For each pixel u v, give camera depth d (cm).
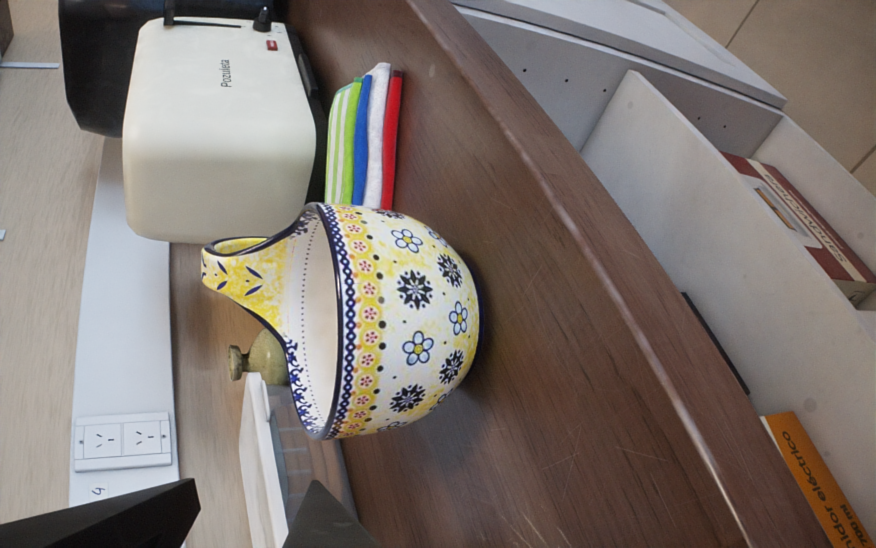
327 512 11.1
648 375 18.1
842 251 67.4
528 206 23.8
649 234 64.6
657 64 66.9
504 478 26.7
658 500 17.8
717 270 55.9
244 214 51.2
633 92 64.2
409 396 25.3
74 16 60.2
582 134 72.3
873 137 77.3
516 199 24.6
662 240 62.7
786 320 48.7
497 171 25.8
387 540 42.2
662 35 76.2
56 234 87.0
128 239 83.0
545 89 64.9
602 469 20.4
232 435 75.5
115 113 72.2
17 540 8.7
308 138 47.4
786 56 89.1
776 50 90.7
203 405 76.9
